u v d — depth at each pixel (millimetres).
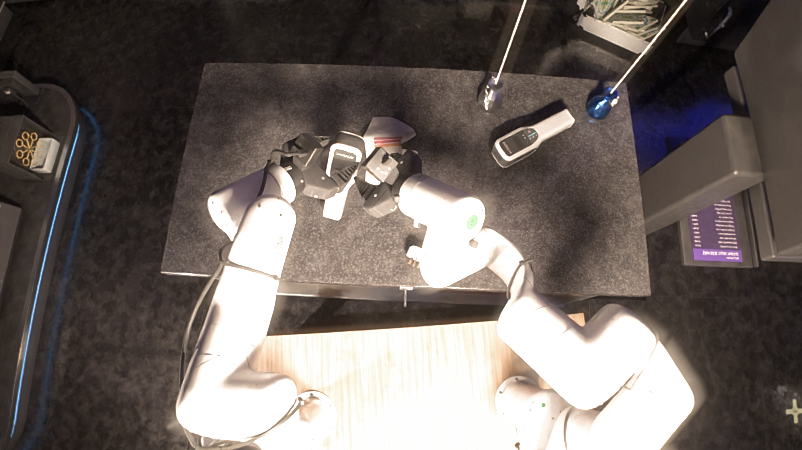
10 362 1484
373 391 1068
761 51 774
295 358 1087
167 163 1843
